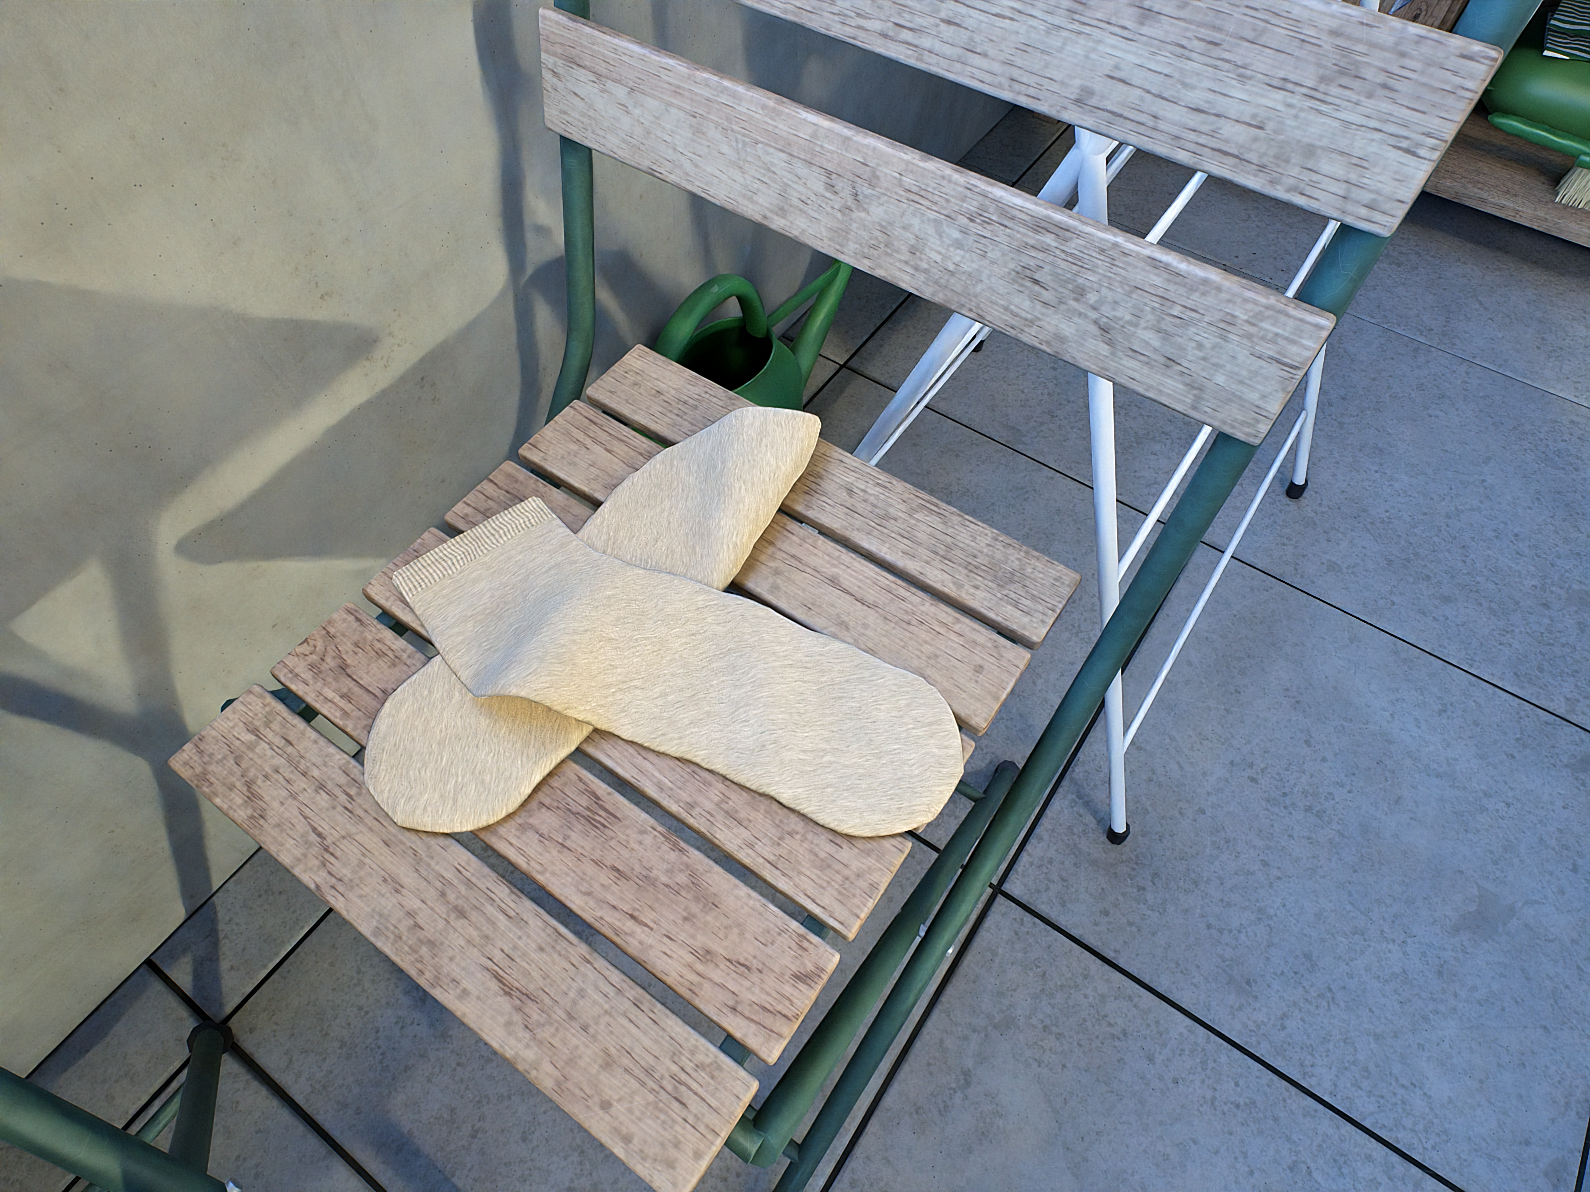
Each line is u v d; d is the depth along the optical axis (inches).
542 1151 30.14
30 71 18.13
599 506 21.92
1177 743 37.90
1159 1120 30.70
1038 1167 29.97
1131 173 58.67
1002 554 20.90
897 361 49.58
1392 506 44.52
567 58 18.94
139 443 23.65
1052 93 14.20
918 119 51.57
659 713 18.47
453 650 18.93
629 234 35.71
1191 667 39.78
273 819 17.54
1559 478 45.51
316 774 18.02
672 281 39.62
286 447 27.43
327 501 29.76
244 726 18.56
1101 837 35.79
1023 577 20.57
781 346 39.97
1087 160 17.45
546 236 32.05
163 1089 31.18
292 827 17.46
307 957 33.29
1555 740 38.06
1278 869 35.17
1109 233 14.95
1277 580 42.21
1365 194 12.70
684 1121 14.92
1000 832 21.83
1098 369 16.27
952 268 16.75
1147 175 58.56
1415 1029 32.23
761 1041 15.55
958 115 55.80
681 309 34.39
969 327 22.18
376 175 25.48
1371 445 46.58
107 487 23.52
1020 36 14.01
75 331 21.11
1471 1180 29.86
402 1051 31.68
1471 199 50.92
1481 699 39.04
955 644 19.65
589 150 20.98
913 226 16.72
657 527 20.92
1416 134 12.04
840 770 17.85
